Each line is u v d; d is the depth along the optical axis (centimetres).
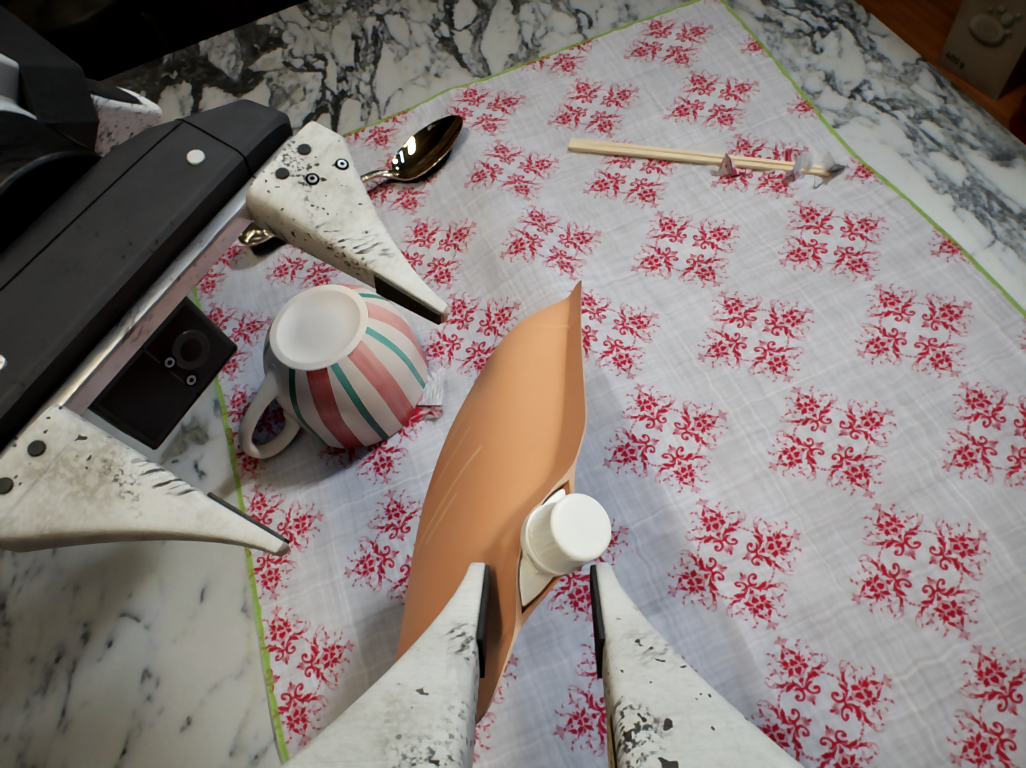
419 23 68.3
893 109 53.8
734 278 48.1
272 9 154.1
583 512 14.8
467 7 68.4
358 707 12.4
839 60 57.3
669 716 12.1
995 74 64.0
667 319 47.3
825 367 43.9
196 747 38.3
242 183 22.5
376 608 40.5
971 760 32.7
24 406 18.5
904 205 49.1
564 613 38.7
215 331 34.0
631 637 13.9
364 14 70.4
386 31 68.4
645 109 57.5
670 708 12.2
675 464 41.9
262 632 40.8
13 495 17.5
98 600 43.4
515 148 57.0
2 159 18.9
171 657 40.9
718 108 56.4
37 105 21.8
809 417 42.4
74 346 19.2
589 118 58.0
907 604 36.5
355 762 11.3
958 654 35.0
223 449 47.5
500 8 67.5
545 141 57.4
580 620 38.5
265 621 41.1
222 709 39.1
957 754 32.9
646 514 40.6
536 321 28.7
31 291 19.1
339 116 63.0
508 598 15.7
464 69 63.7
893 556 37.6
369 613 40.4
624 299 48.4
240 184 22.5
